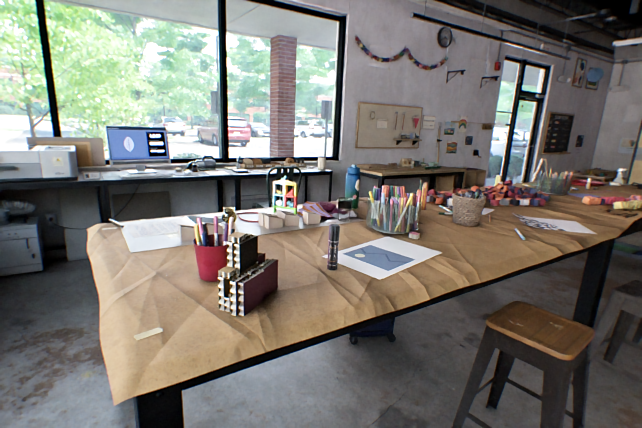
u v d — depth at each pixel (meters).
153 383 0.725
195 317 0.940
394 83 5.443
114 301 1.007
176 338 0.847
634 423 1.841
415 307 1.195
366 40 5.001
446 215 2.177
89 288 3.019
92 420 1.718
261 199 4.172
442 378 2.112
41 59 7.503
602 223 2.145
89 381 1.968
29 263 3.209
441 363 2.248
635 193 3.355
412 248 1.549
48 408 1.777
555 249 1.640
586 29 8.262
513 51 6.838
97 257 1.342
